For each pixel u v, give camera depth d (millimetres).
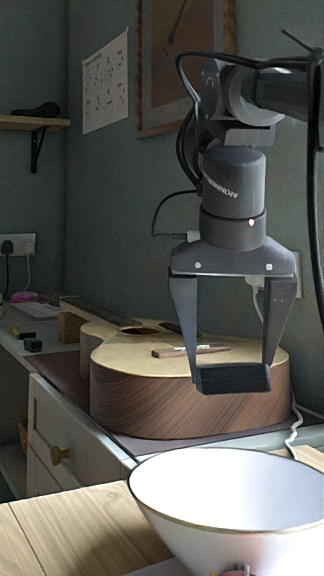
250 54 1308
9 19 2423
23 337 1582
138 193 1786
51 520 633
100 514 646
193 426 905
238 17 1359
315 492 577
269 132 506
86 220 2180
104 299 1980
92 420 992
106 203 2013
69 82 2458
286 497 600
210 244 534
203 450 656
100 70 2135
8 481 1463
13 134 2367
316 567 555
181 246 559
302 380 1106
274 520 590
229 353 1050
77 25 2405
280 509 595
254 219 519
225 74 489
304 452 814
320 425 971
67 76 2488
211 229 529
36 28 2466
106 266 1981
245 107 466
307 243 1112
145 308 1702
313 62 301
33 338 1483
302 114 358
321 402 1059
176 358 1011
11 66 2400
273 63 362
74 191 2321
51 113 2235
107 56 2081
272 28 1244
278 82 394
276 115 470
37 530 614
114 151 1976
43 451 1152
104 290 1985
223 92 487
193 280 556
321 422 979
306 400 1094
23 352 1449
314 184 306
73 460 1022
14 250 2301
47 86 2452
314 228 306
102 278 2007
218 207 521
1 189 2319
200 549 485
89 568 549
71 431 1020
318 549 583
